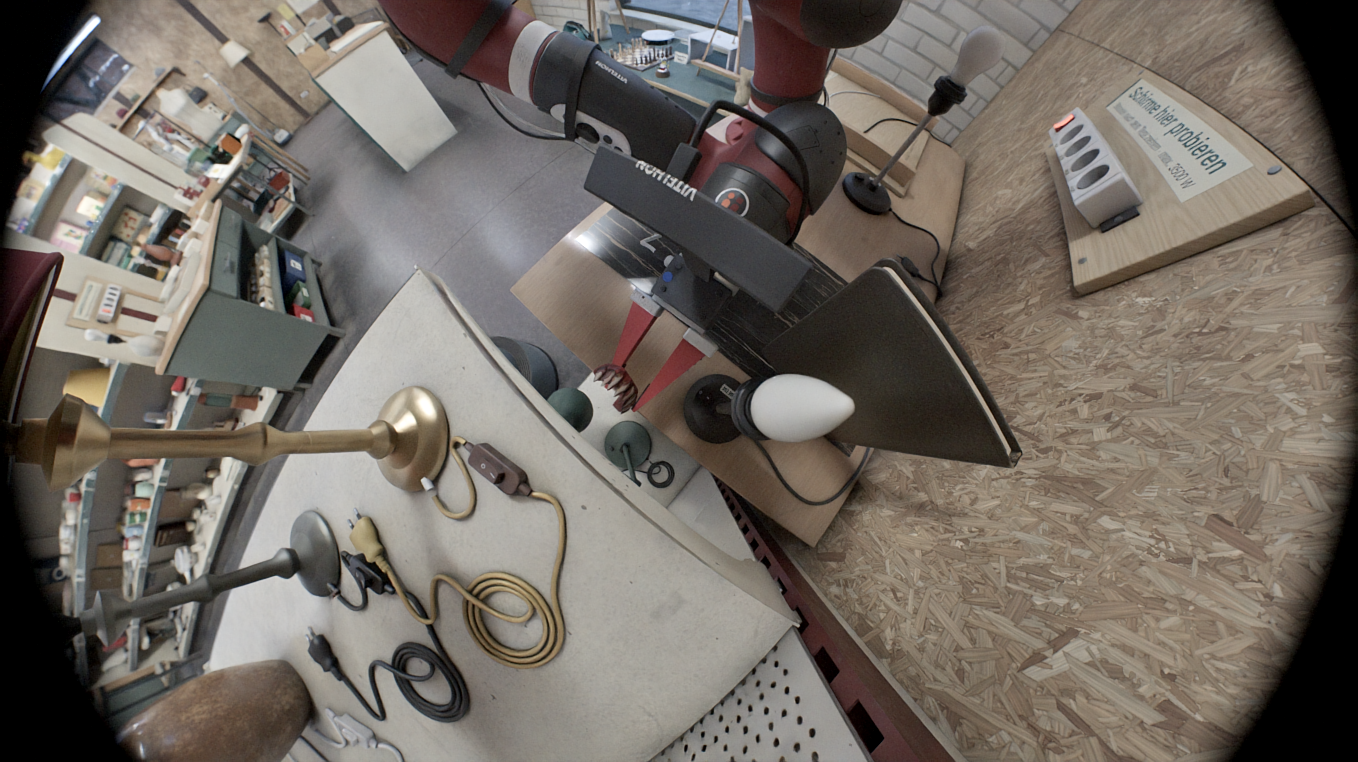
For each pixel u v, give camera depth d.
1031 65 0.361
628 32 1.174
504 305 1.201
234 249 0.539
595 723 0.127
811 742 0.077
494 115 1.642
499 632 0.147
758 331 0.368
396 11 0.090
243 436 0.058
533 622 0.153
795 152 0.123
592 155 1.492
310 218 1.359
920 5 0.493
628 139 0.245
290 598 0.116
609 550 0.174
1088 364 0.121
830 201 0.448
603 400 0.929
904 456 0.283
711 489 0.618
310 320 0.947
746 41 0.878
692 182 0.294
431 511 0.170
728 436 0.316
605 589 0.165
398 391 0.187
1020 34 0.349
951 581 0.137
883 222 0.445
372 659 0.117
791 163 0.160
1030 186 0.272
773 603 0.177
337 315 1.139
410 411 0.178
